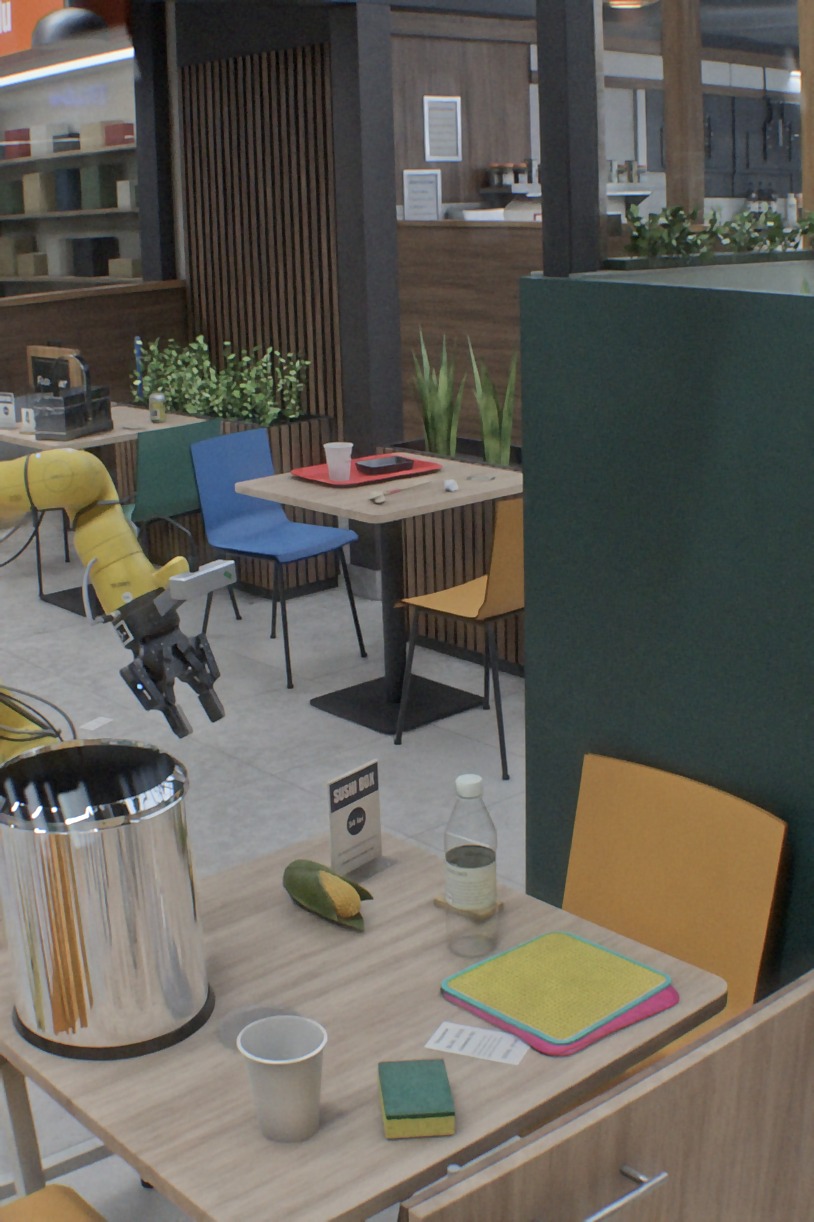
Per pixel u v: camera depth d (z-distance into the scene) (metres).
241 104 7.753
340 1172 1.397
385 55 5.542
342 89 5.567
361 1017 1.682
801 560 1.950
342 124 5.611
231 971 1.790
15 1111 1.808
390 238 5.745
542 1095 1.517
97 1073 1.570
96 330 8.197
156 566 6.703
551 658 2.348
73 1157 2.350
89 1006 1.581
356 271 5.737
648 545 2.148
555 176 2.162
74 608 6.020
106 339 8.252
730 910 2.099
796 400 1.900
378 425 5.894
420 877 2.029
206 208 8.186
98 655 5.459
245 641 5.577
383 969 1.789
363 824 2.049
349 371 5.898
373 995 1.730
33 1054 1.605
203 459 5.139
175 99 8.236
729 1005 2.092
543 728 2.395
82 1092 1.533
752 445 1.970
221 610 5.986
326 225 7.446
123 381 8.383
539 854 2.465
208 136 8.061
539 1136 1.333
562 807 2.400
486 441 5.127
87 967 1.567
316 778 4.288
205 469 5.146
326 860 2.089
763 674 2.038
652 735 2.220
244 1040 1.458
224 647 5.513
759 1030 1.504
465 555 5.154
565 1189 1.346
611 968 1.752
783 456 1.936
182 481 5.573
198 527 6.384
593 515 2.216
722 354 1.974
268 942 1.861
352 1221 1.347
